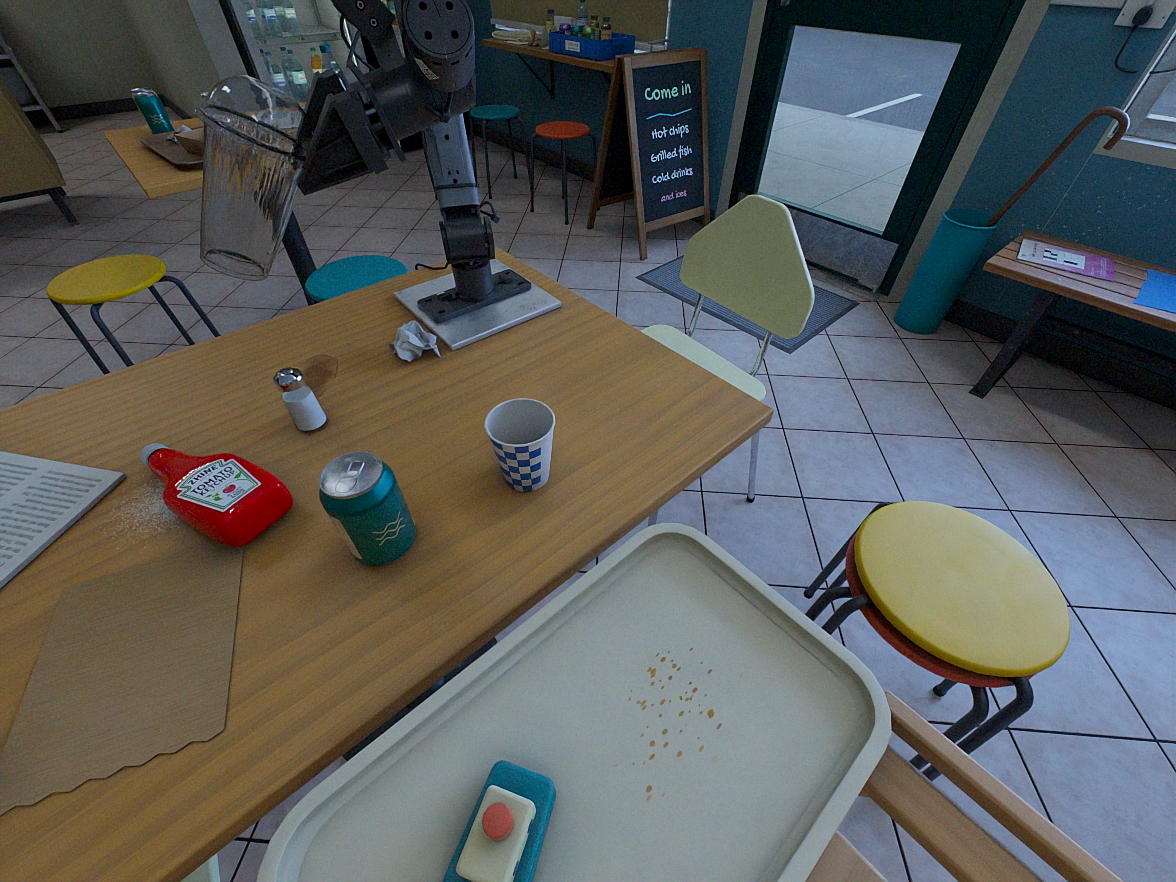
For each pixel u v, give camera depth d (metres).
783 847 0.346
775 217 1.057
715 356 1.270
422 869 0.337
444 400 0.701
